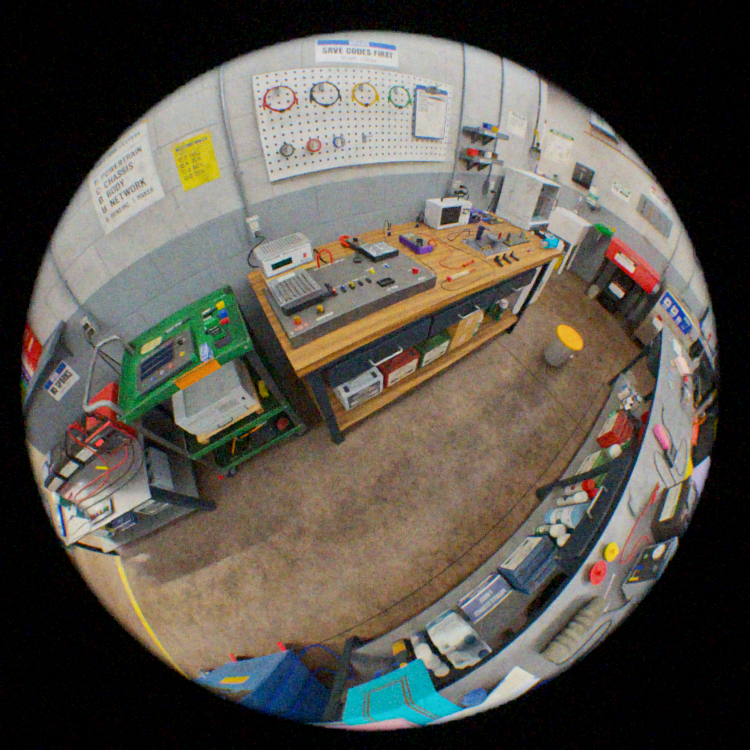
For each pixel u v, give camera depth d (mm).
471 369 1800
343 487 1351
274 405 1152
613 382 1657
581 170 1691
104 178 282
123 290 682
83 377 724
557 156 1898
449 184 1211
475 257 1096
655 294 1687
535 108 809
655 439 540
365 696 294
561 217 2174
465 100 736
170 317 846
